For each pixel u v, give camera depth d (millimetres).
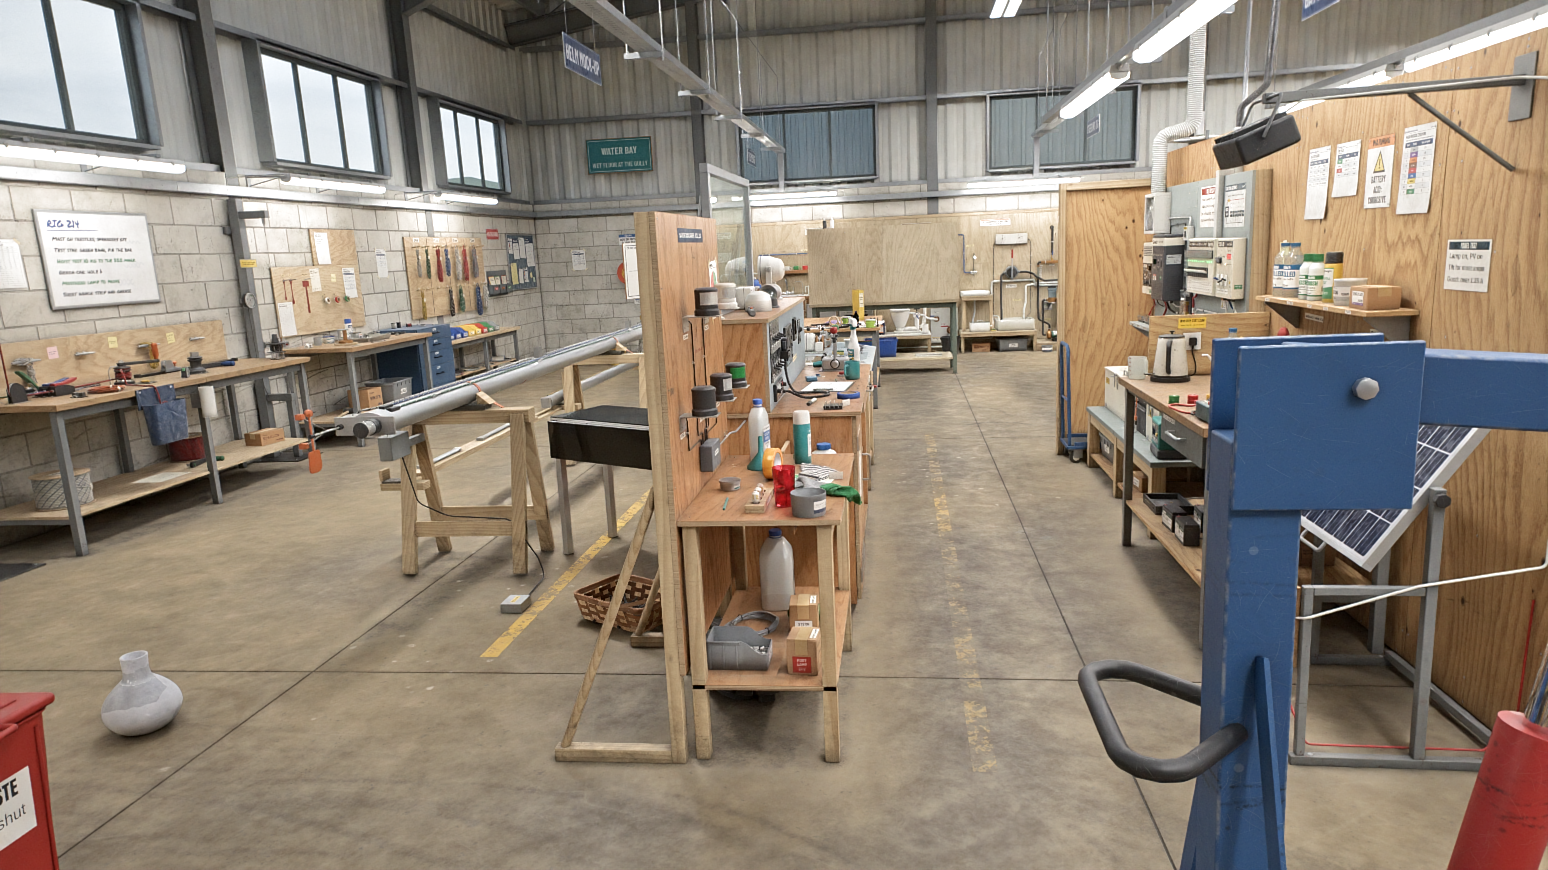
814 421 4068
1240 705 1176
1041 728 3218
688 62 14053
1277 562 1137
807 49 13992
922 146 14076
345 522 6216
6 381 5636
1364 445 1090
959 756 3066
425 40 11953
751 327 4023
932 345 14357
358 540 5794
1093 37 13510
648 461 4804
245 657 4126
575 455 5095
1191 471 5853
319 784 3086
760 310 4427
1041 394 9944
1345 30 13127
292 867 2670
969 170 14033
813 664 3083
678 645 3017
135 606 4832
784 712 3405
